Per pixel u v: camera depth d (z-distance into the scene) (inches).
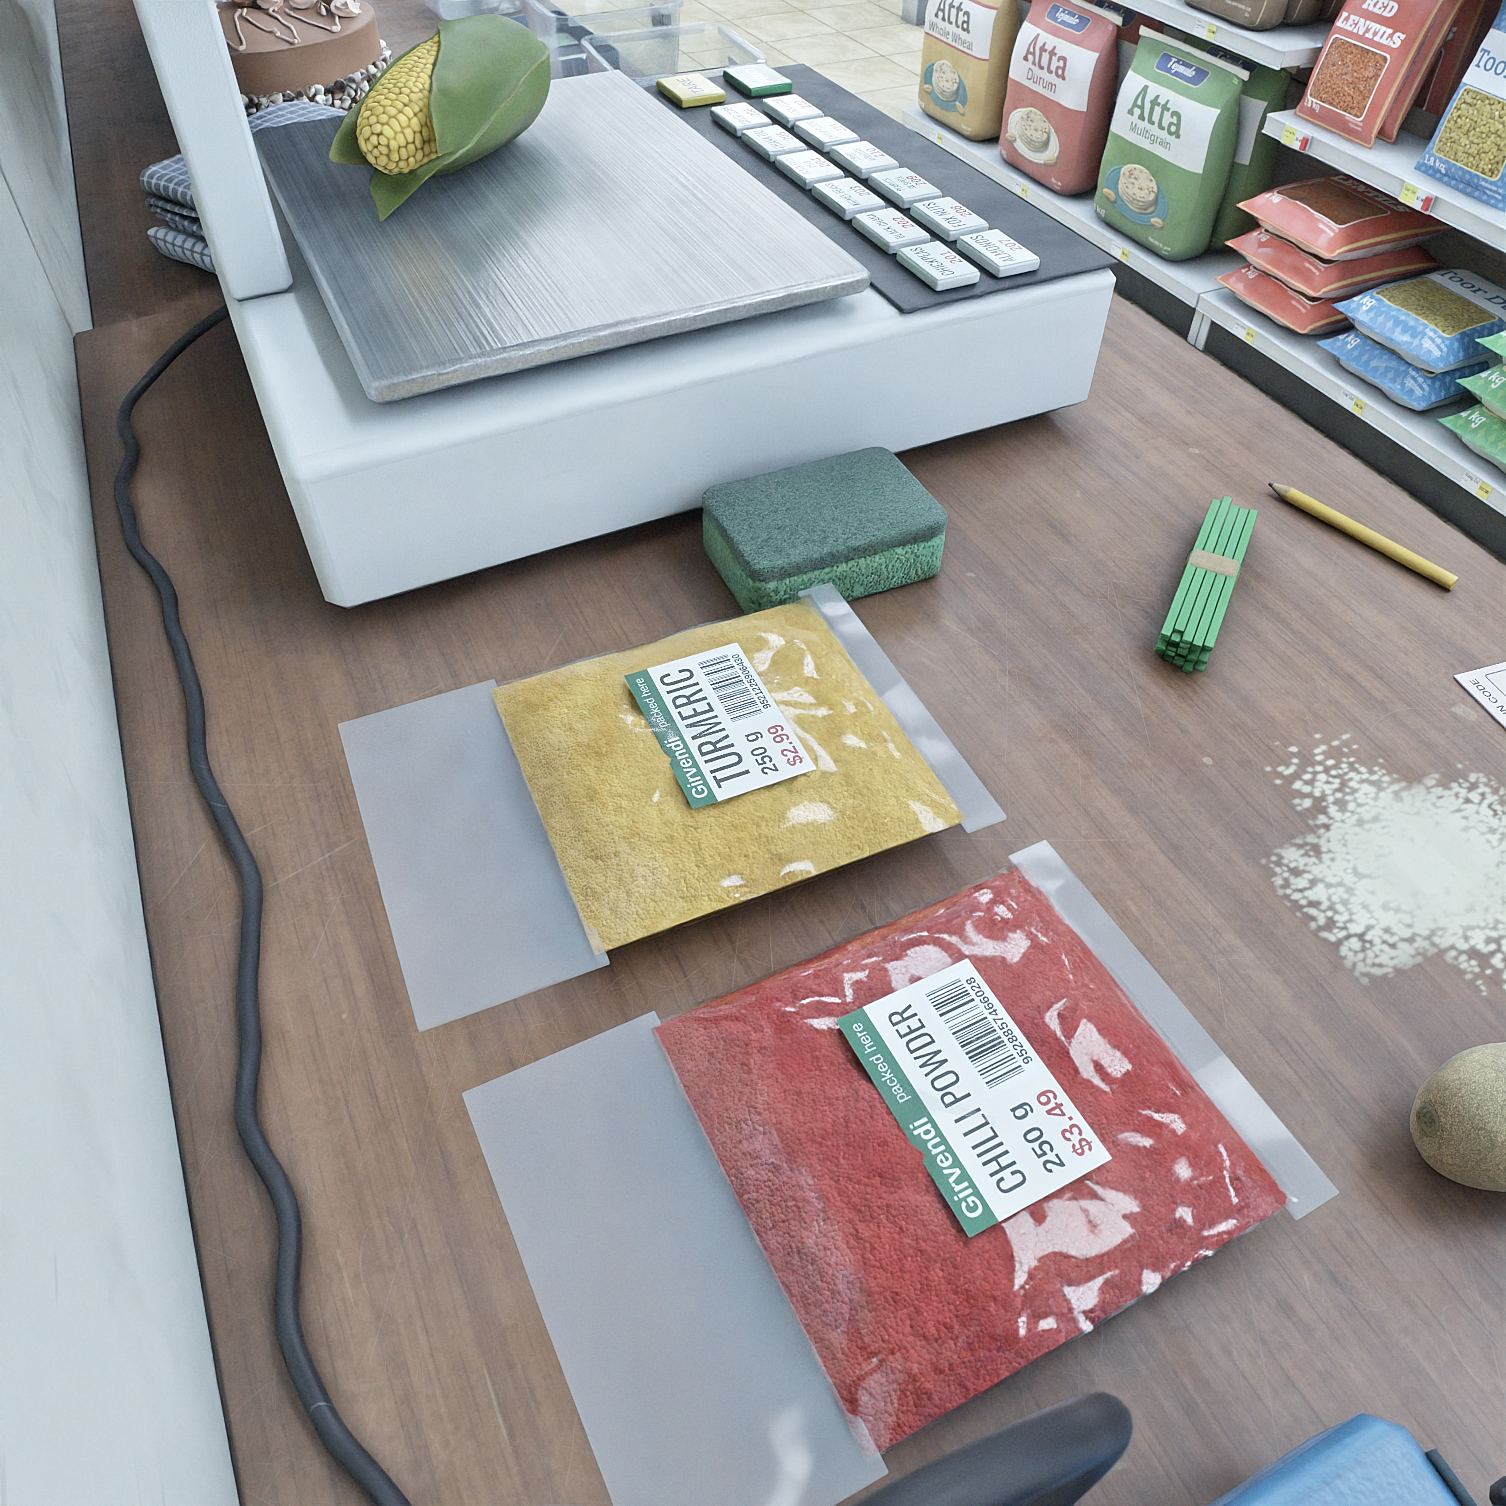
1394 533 21.14
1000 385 21.75
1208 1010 14.37
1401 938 15.09
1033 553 20.64
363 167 22.57
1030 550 20.69
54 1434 7.73
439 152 19.89
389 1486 10.62
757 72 27.69
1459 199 72.24
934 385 21.01
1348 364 83.00
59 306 25.91
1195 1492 10.77
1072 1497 5.88
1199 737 17.58
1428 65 75.26
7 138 25.30
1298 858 16.00
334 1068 13.81
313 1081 13.69
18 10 35.80
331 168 22.56
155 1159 12.23
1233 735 17.61
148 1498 8.83
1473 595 19.94
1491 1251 12.28
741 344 19.08
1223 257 97.26
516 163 22.63
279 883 15.67
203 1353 11.43
